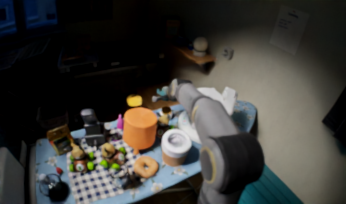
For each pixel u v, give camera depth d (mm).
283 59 762
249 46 937
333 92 554
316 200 634
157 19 1922
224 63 1157
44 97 1931
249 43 931
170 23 1434
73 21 1539
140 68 2147
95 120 533
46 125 1610
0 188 238
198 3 1233
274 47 792
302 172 734
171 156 524
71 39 1771
